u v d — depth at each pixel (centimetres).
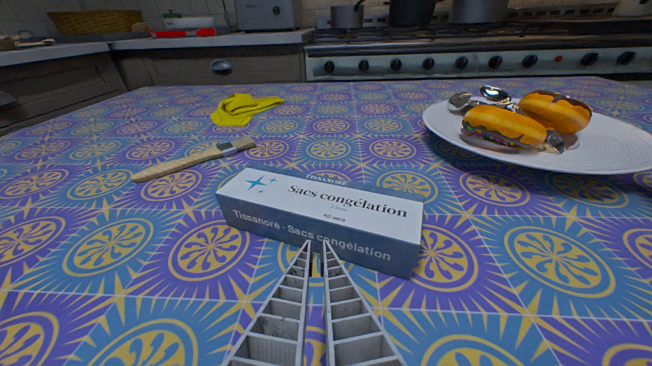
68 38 95.5
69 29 119.9
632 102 57.5
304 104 66.0
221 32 106.2
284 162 39.5
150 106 69.9
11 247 26.1
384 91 74.2
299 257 14.5
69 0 138.3
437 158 38.7
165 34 95.9
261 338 7.9
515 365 15.8
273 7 100.9
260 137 48.3
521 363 15.9
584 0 129.6
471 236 25.0
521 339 17.0
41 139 51.8
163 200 32.1
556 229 25.4
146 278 22.3
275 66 101.7
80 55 87.0
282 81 104.6
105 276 22.6
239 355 7.6
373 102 65.2
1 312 20.1
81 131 54.9
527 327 17.7
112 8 145.6
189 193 33.2
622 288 19.8
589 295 19.5
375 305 19.4
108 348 17.5
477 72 95.0
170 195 33.0
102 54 94.9
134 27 119.1
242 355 7.8
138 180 35.4
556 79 78.8
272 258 23.6
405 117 54.7
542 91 33.7
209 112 63.1
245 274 22.3
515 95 65.7
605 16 124.0
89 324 19.0
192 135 50.5
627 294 19.4
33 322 19.3
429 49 84.9
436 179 33.9
